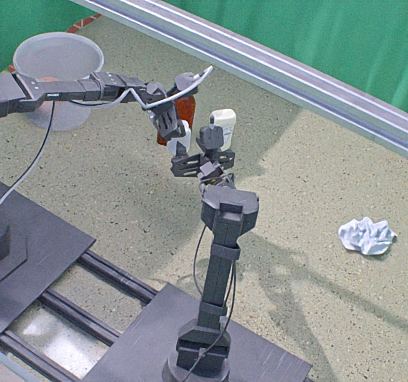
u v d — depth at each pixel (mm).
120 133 2046
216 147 1589
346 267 1802
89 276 1670
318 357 1596
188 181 1944
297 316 1671
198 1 2334
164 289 1629
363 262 1822
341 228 1871
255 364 1518
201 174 1600
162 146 2031
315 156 2095
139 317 1564
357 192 2009
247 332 1575
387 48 2068
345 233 1865
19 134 1985
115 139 2024
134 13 767
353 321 1682
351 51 2148
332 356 1602
